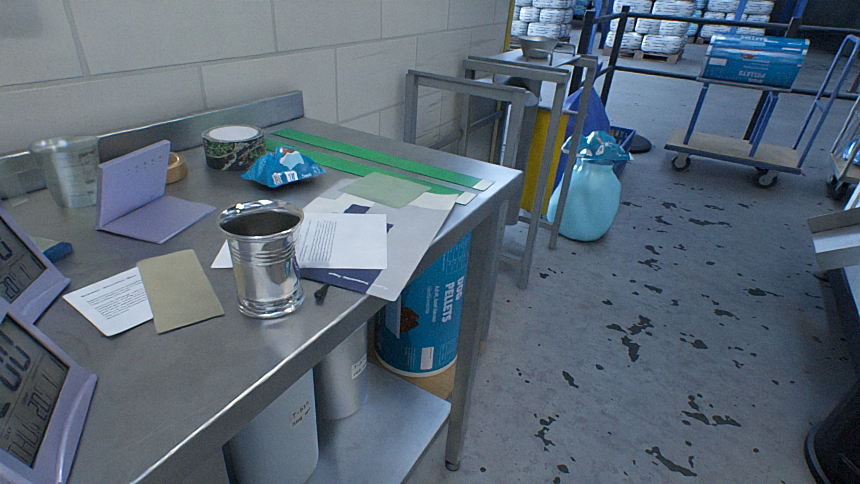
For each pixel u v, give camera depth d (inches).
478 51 76.28
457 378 45.15
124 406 15.47
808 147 119.20
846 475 49.18
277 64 42.68
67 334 18.21
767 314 79.29
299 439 38.15
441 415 47.89
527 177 93.13
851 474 48.70
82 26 29.28
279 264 18.68
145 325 18.85
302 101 44.71
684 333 73.76
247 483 39.27
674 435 57.05
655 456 54.39
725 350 70.87
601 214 94.16
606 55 337.67
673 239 100.69
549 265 88.95
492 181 33.64
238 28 38.31
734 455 55.16
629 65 305.43
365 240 25.43
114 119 32.38
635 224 105.97
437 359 60.90
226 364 17.26
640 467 53.05
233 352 17.80
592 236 96.47
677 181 130.43
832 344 73.52
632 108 202.76
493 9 76.38
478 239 37.57
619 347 70.09
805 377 66.93
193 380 16.54
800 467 54.35
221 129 34.55
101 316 19.10
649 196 120.28
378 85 56.33
